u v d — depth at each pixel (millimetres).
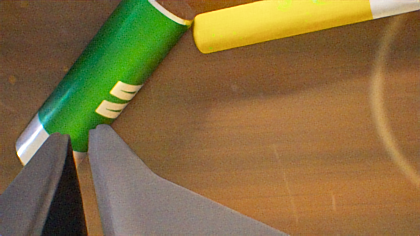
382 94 191
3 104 204
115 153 105
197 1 189
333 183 201
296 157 200
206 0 188
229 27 181
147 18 176
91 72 183
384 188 200
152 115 200
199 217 80
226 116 198
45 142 116
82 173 208
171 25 177
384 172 199
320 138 197
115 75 182
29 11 194
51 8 193
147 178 94
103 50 181
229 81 195
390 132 195
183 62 194
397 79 190
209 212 81
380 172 199
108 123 190
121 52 179
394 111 193
